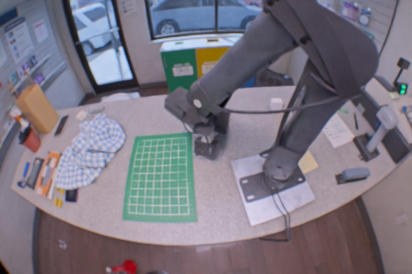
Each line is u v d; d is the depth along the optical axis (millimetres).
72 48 1391
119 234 251
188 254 790
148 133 512
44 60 870
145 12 1479
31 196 185
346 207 1015
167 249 795
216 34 1888
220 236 294
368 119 575
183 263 728
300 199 351
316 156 465
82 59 1608
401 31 532
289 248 828
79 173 333
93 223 247
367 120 581
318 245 807
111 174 378
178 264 715
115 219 279
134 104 621
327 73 125
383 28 673
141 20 1510
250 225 313
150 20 1582
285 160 259
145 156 441
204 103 267
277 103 590
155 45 1792
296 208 334
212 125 333
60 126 470
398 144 391
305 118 189
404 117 398
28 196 175
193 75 1880
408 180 528
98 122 469
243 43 167
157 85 2231
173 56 1650
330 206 335
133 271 551
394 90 462
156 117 571
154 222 301
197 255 793
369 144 439
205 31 1851
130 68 1976
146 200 340
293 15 109
